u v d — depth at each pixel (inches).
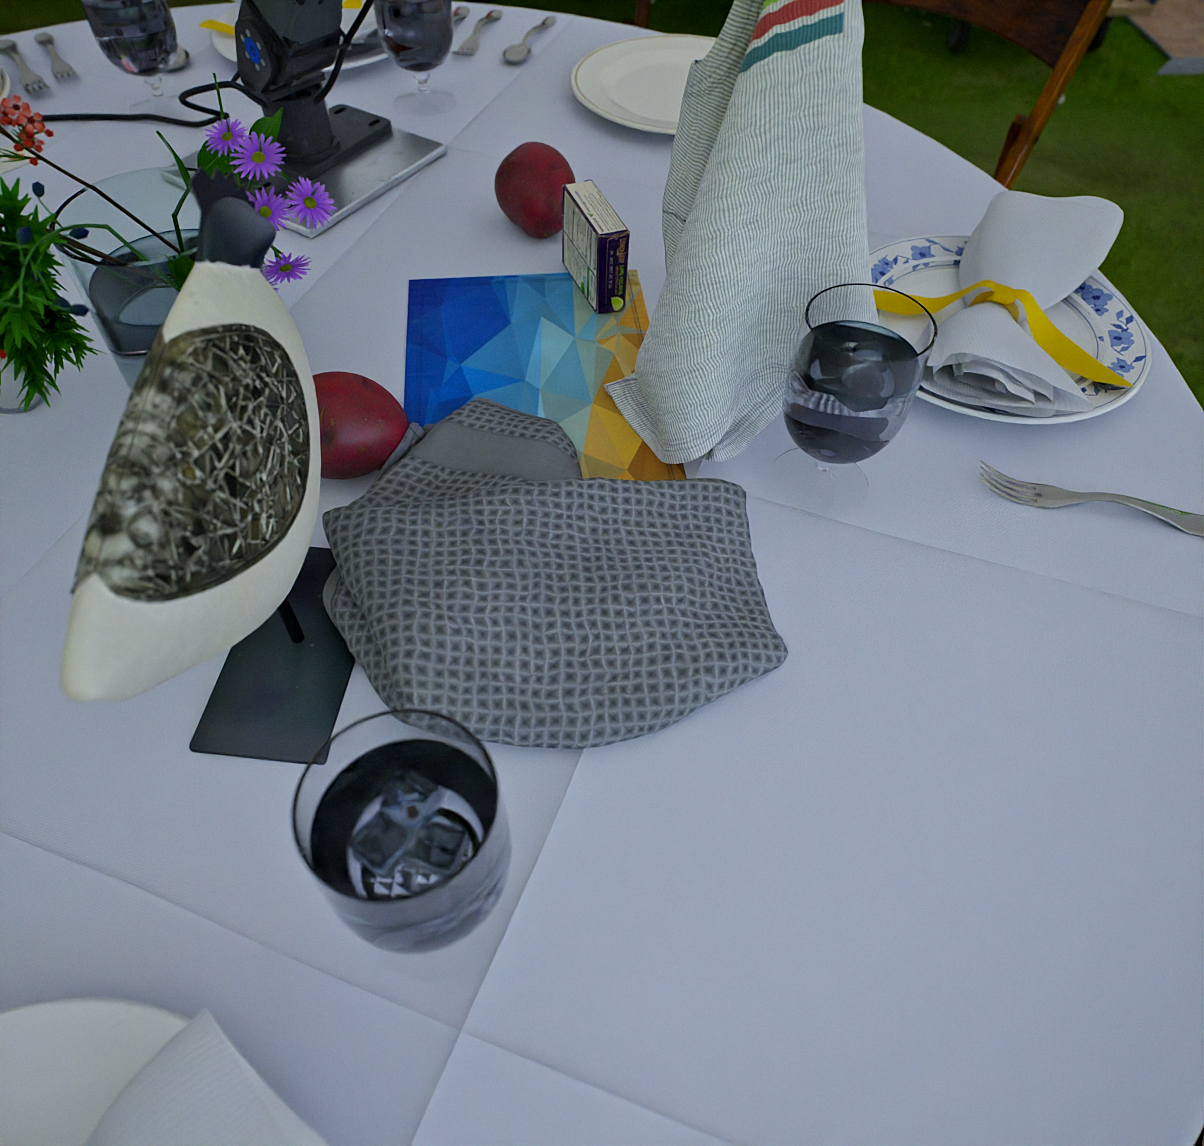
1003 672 20.51
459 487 22.58
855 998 16.11
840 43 17.28
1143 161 97.26
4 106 16.84
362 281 29.84
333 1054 15.45
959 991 16.21
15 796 18.31
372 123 35.37
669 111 37.33
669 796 18.50
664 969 16.38
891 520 23.42
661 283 30.01
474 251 31.05
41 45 41.19
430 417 25.57
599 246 26.69
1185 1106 15.12
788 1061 15.47
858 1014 15.95
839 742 19.33
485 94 38.69
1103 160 97.27
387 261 30.59
